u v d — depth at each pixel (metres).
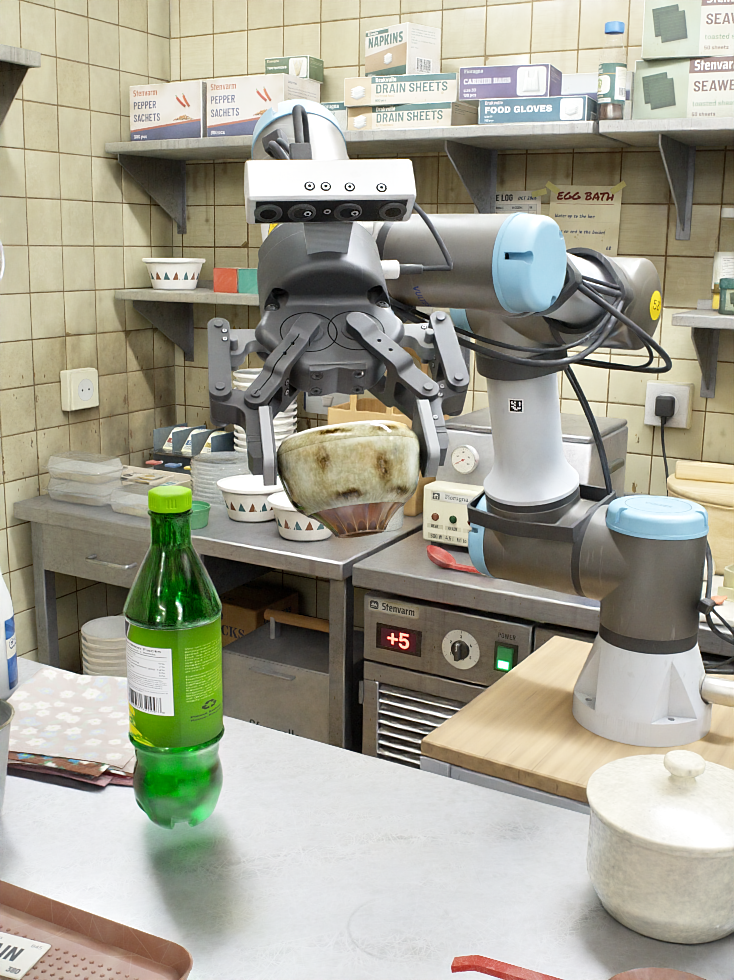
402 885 0.642
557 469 0.964
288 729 2.071
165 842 0.684
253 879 0.645
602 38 2.031
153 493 0.659
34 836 0.686
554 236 0.669
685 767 0.598
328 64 2.330
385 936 0.592
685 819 0.579
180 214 2.585
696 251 2.019
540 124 1.861
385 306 0.601
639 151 2.038
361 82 2.084
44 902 0.595
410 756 1.909
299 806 0.732
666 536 0.902
